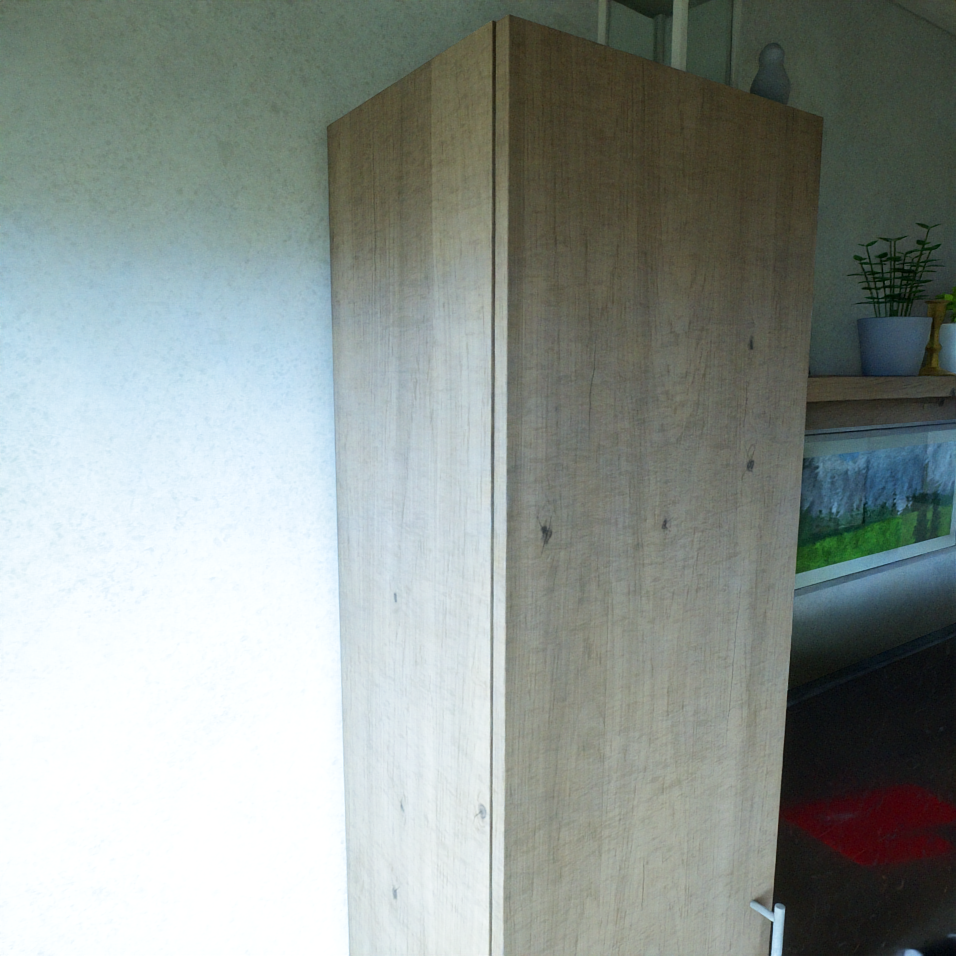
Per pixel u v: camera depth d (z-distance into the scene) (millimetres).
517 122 609
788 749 1020
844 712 1093
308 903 991
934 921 1375
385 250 785
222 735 897
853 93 1446
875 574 1714
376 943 954
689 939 882
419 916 847
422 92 702
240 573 886
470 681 717
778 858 1041
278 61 838
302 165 868
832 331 1501
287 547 914
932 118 1618
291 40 843
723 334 783
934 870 1346
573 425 683
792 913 1082
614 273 688
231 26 806
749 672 883
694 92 717
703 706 841
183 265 809
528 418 653
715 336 776
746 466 832
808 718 1039
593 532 713
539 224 634
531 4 1014
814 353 1476
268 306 866
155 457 817
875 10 1455
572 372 674
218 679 886
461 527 708
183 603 853
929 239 1671
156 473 820
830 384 1124
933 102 1613
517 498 657
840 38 1403
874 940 1244
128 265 779
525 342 641
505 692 676
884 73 1497
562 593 700
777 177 802
